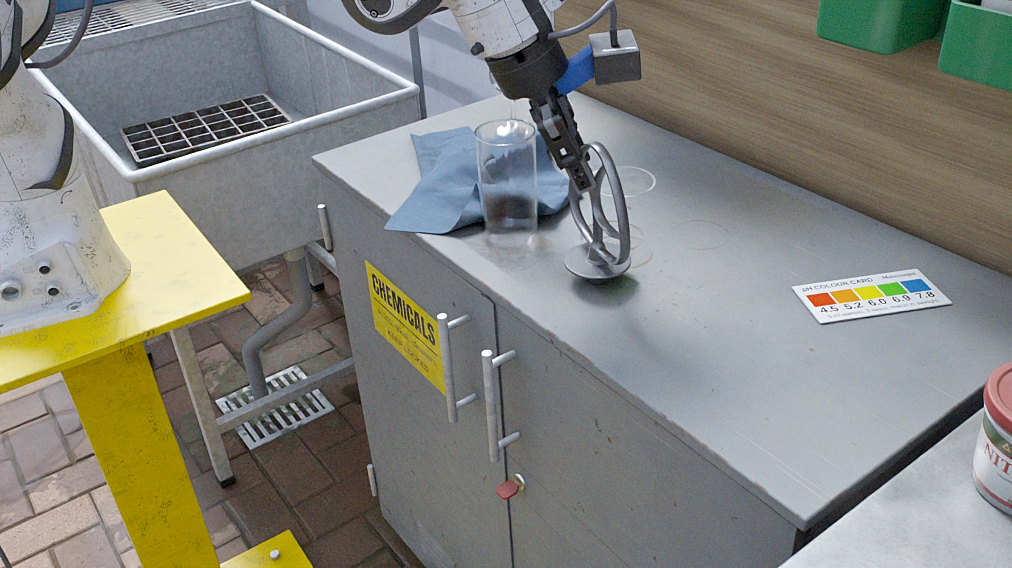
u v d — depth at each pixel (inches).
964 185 39.84
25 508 75.98
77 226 40.82
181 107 87.88
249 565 69.15
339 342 93.18
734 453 31.17
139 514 49.89
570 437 39.75
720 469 31.31
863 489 31.11
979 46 32.86
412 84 66.96
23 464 80.39
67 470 79.50
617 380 34.71
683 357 35.66
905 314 37.30
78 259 40.70
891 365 34.65
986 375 33.91
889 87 41.06
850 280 39.34
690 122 52.29
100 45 80.82
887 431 31.70
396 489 63.95
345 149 53.35
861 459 30.65
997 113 37.45
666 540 36.32
